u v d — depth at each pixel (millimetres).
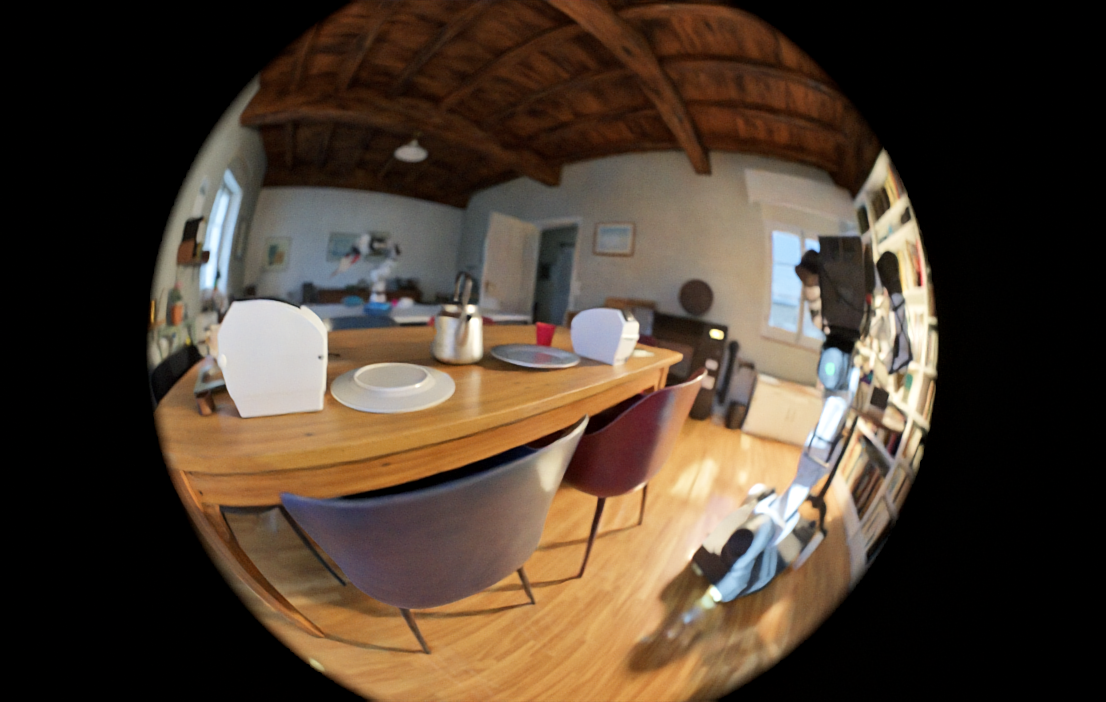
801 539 435
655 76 927
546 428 621
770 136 1180
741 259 2086
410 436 323
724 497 1095
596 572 723
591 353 904
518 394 524
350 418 313
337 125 1567
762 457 1445
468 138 2234
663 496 1187
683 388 572
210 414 131
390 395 393
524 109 1892
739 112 1055
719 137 1658
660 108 1299
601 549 848
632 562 760
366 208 3559
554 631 448
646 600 552
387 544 169
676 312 2656
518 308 4030
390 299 4028
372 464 326
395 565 185
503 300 3756
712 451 1634
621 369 811
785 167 1412
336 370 478
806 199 1209
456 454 446
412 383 451
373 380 428
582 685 206
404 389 417
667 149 2343
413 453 380
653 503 1136
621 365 865
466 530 232
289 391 252
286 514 334
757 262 1966
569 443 314
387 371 488
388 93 1277
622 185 2871
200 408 108
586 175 3186
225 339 152
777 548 470
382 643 236
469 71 1302
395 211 4022
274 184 1857
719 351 2035
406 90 1398
